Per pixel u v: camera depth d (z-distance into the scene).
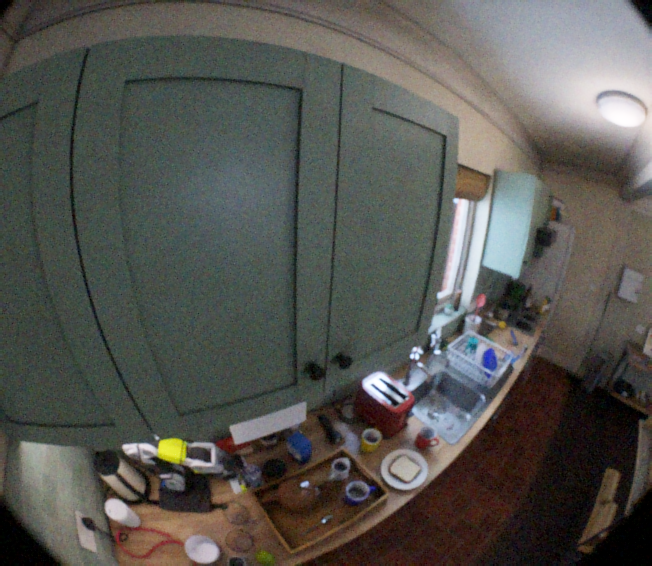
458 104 1.013
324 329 0.483
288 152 0.352
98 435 0.264
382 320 0.590
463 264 1.670
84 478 0.316
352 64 0.669
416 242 0.574
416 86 0.836
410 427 0.939
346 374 0.569
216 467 0.483
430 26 0.596
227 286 0.362
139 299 0.291
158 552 0.245
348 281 0.479
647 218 0.936
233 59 0.256
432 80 0.874
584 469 0.653
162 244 0.293
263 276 0.390
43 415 0.189
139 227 0.269
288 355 0.464
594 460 0.652
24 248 0.166
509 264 1.399
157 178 0.266
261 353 0.429
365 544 0.799
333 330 0.497
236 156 0.314
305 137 0.350
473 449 1.420
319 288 0.446
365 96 0.379
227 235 0.341
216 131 0.288
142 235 0.274
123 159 0.232
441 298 1.653
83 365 0.243
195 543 0.338
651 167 0.389
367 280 0.518
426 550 0.669
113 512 0.271
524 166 1.835
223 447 0.734
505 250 1.417
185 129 0.265
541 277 2.023
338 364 0.540
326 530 0.482
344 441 0.886
